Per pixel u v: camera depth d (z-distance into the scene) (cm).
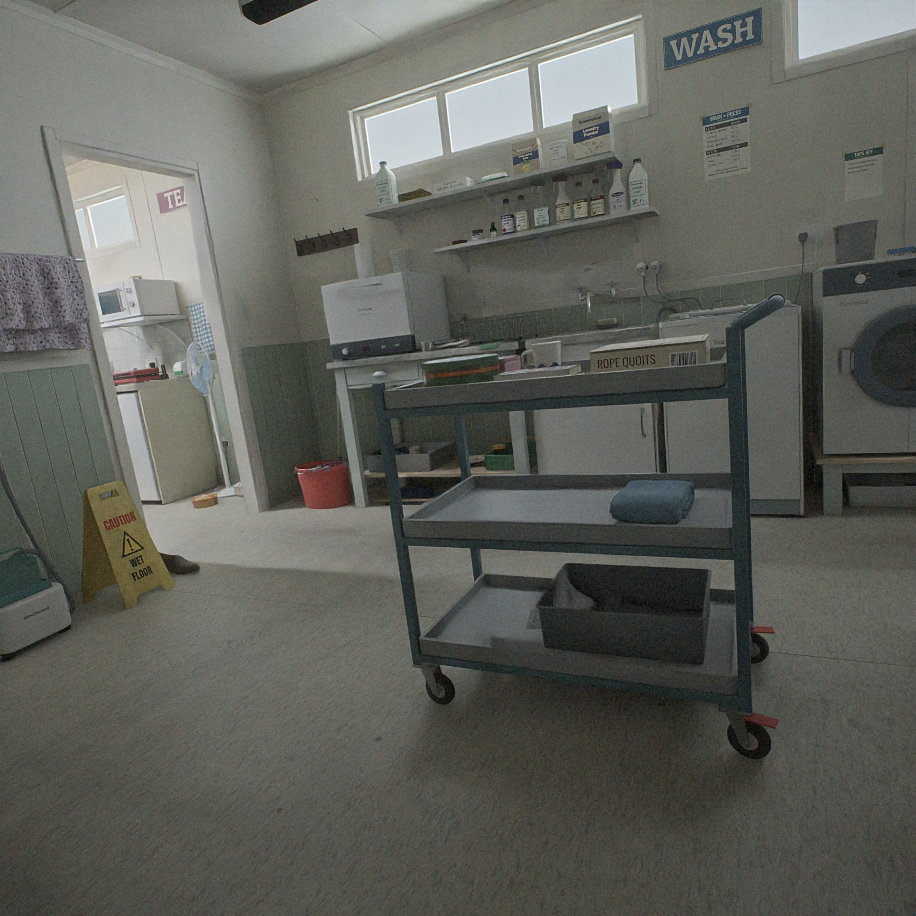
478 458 377.2
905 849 110.2
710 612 167.4
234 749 162.2
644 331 293.4
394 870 119.1
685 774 134.2
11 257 262.0
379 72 375.5
